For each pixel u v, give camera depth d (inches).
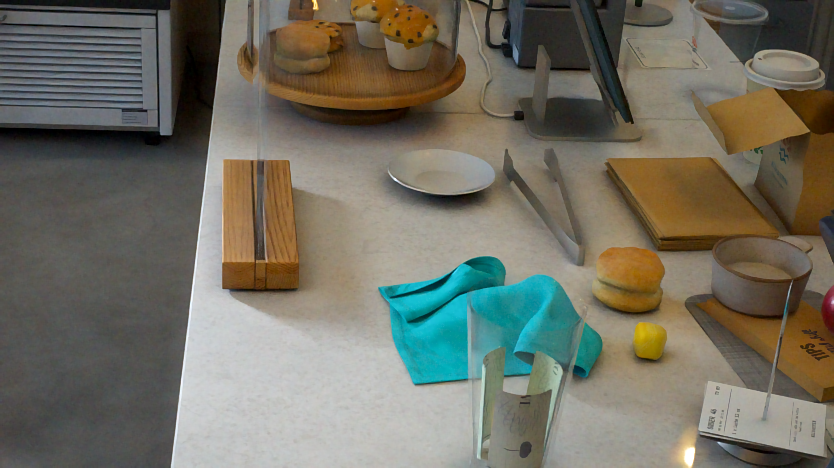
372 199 59.88
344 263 54.53
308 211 58.44
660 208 59.23
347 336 49.64
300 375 47.18
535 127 67.87
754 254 53.72
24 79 146.91
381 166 63.04
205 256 54.31
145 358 114.64
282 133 65.69
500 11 84.71
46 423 105.66
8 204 138.11
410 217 58.55
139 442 104.26
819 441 44.11
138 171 146.95
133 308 121.69
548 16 74.45
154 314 121.01
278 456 43.02
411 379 47.40
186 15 171.16
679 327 51.74
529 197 60.07
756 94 61.53
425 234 57.23
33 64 146.34
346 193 60.25
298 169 62.16
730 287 51.33
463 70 68.09
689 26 84.47
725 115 60.61
